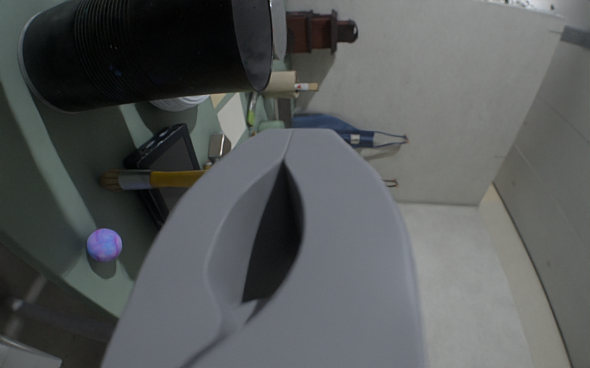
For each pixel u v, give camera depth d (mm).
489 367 1176
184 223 62
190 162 388
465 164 1654
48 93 168
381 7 1046
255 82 213
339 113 1499
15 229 164
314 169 74
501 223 1801
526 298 1402
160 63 152
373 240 55
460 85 1269
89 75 157
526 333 1266
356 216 60
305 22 977
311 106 1483
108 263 272
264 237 89
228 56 148
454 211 1898
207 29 135
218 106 529
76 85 164
